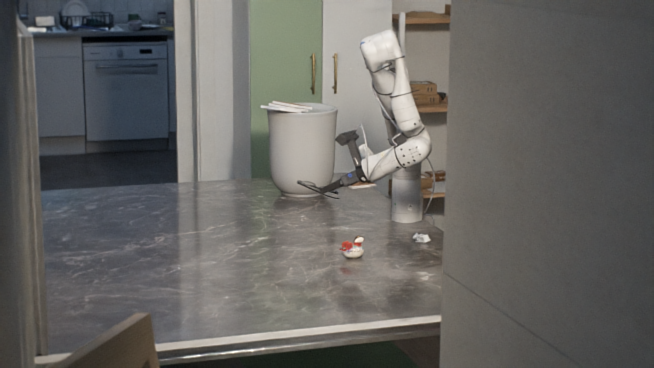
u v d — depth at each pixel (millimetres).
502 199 1822
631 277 1485
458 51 1943
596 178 1551
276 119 3913
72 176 7556
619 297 1515
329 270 3140
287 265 3184
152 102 8292
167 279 3050
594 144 1550
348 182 3352
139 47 8175
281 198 3974
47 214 3732
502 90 1798
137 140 8407
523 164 1747
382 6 4677
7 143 1802
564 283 1652
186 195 4009
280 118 3899
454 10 1948
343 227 3593
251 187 4140
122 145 8384
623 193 1490
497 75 1811
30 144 2403
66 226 3583
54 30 8131
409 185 3626
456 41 1948
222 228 3572
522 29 1723
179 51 4970
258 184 4189
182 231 3533
